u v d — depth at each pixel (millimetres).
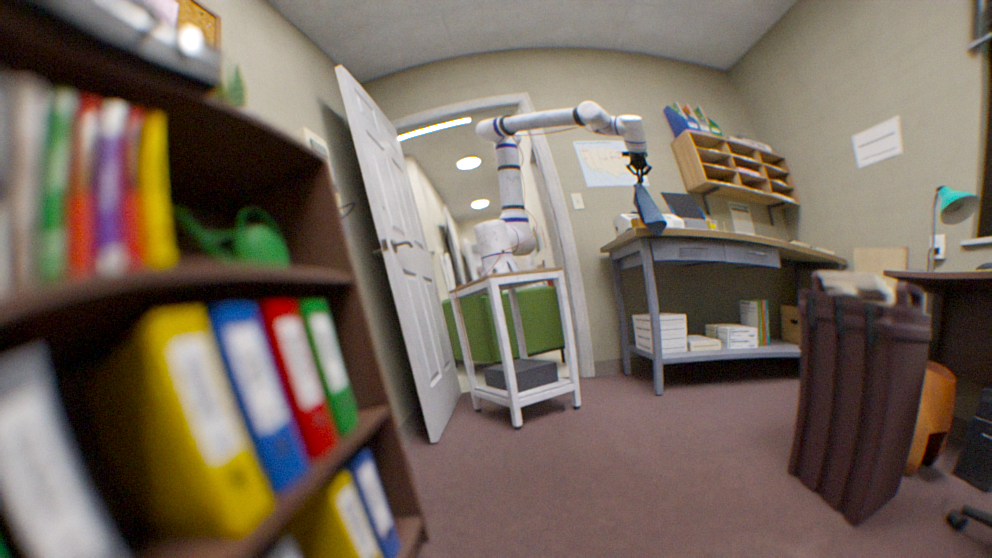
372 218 1548
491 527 897
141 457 320
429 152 2841
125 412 295
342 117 1200
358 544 585
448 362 2094
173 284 256
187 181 371
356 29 737
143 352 253
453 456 1403
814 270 1027
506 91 1295
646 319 1520
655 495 818
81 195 113
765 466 744
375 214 1154
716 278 1575
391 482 841
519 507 950
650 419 1271
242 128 300
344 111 1221
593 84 1099
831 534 414
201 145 290
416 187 3005
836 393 421
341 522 549
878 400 260
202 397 301
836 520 431
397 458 806
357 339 693
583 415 1489
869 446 311
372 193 1111
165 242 234
